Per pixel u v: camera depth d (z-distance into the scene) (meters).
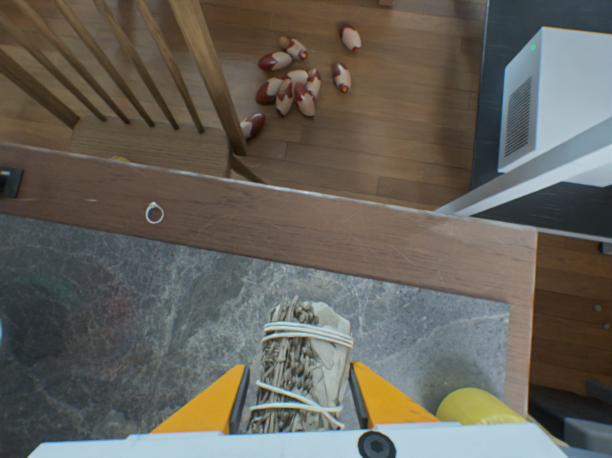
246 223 0.324
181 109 1.165
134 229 0.328
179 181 0.335
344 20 1.203
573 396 0.885
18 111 1.188
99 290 0.315
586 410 0.756
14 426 0.296
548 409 0.719
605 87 0.709
